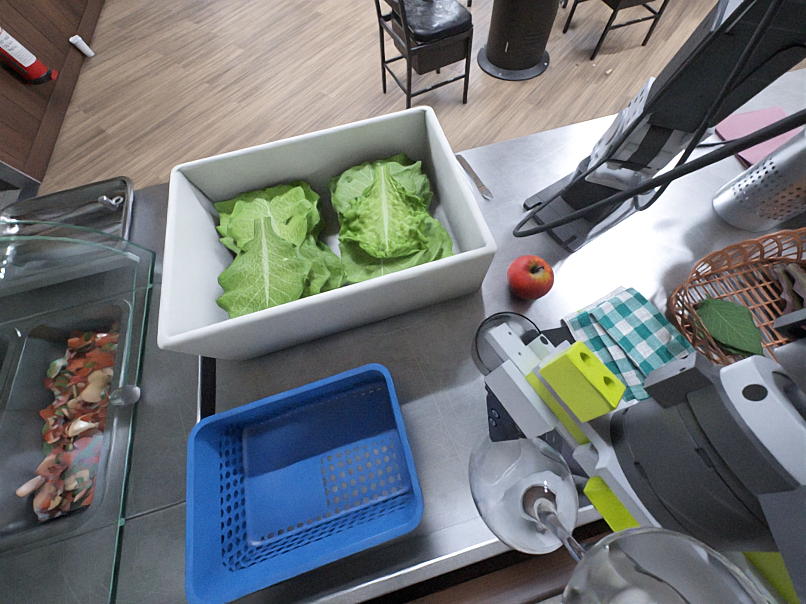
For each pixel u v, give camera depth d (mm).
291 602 268
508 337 180
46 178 1752
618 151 344
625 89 1855
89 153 1825
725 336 381
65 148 1853
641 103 298
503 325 186
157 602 309
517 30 1717
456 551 271
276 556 287
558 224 180
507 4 1644
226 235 416
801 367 86
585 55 2013
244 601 296
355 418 371
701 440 100
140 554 326
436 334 413
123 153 1812
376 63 2077
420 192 423
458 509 331
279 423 372
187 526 274
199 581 262
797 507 76
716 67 233
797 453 80
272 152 404
